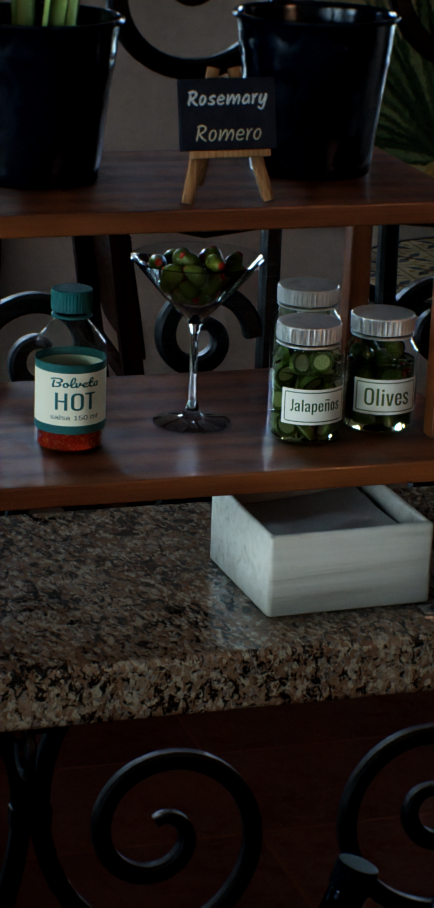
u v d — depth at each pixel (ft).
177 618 6.402
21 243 15.746
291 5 6.658
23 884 12.620
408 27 7.107
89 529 7.035
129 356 14.280
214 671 6.187
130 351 14.272
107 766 14.003
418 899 8.105
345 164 6.448
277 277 7.229
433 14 15.984
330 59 6.299
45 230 5.960
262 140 6.139
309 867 12.910
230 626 6.362
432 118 16.213
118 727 14.522
